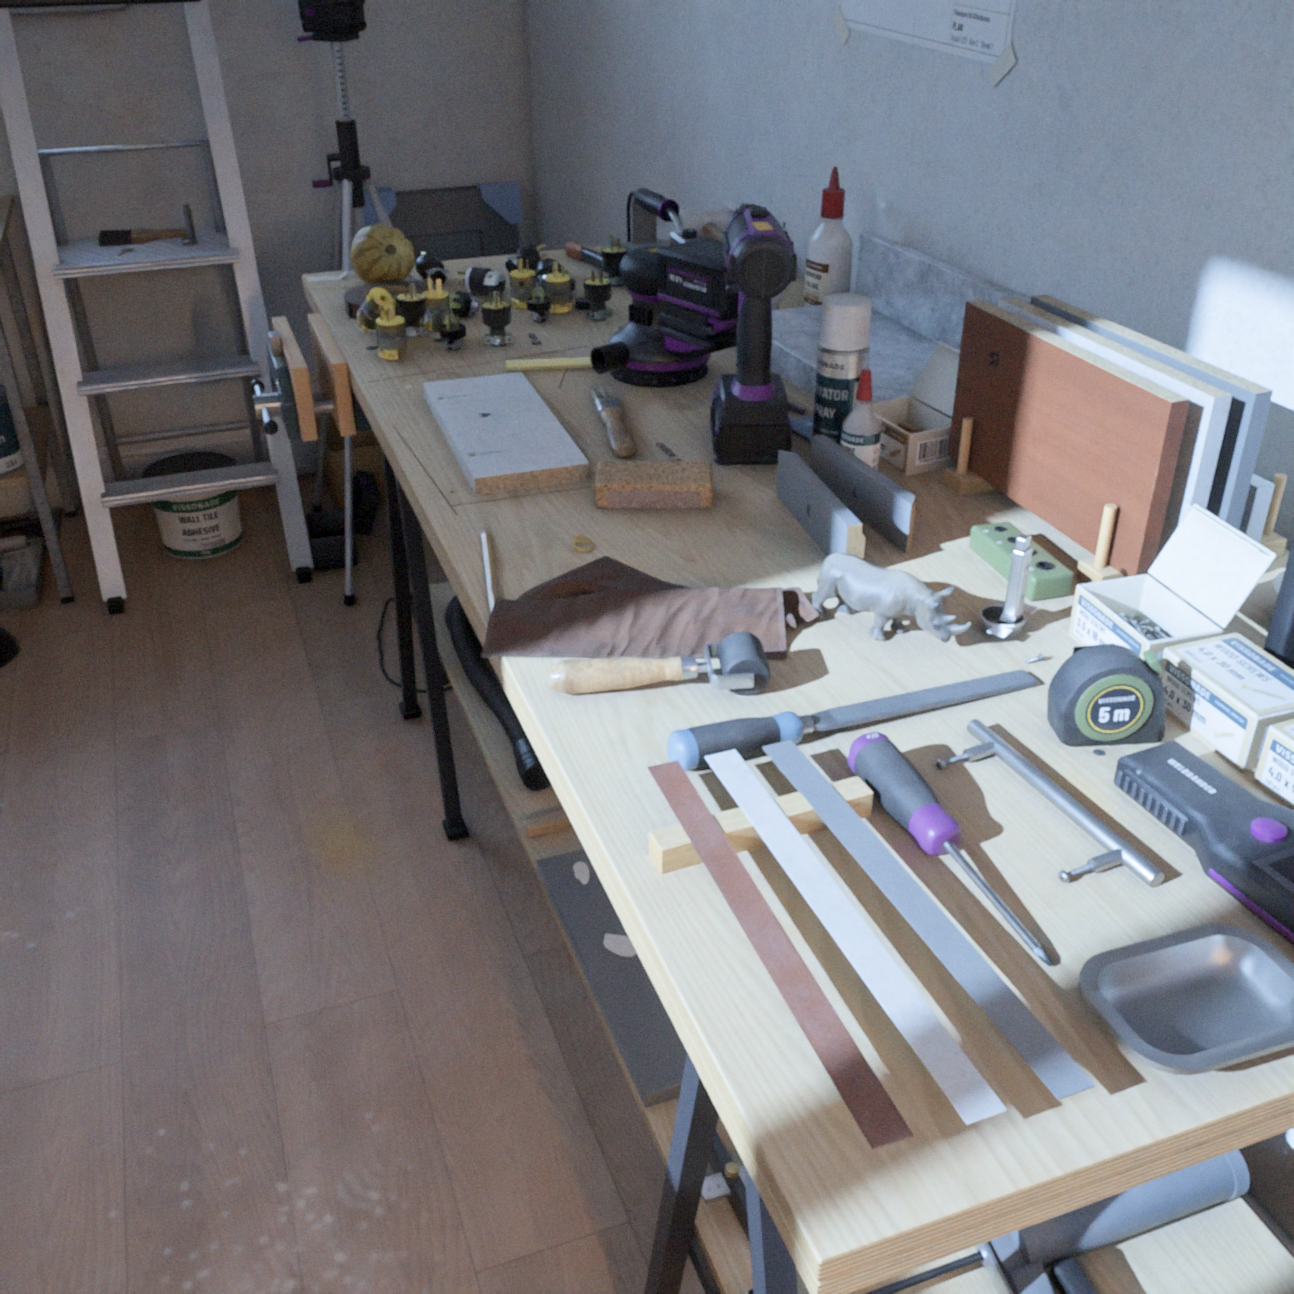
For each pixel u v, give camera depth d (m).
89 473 2.796
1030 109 1.442
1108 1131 0.636
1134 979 0.711
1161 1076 0.665
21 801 2.276
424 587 2.051
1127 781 0.852
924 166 1.660
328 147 3.171
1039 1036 0.661
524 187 3.382
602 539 1.210
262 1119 1.687
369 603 2.892
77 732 2.460
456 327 1.687
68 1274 1.501
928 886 0.791
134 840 2.181
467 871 2.107
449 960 1.934
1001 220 1.528
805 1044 0.684
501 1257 1.516
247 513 3.309
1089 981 0.692
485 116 3.264
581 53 2.839
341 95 2.621
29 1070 1.760
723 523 1.238
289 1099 1.715
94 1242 1.536
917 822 0.816
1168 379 1.061
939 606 1.000
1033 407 1.180
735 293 1.320
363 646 2.730
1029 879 0.796
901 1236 0.591
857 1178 0.614
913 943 0.749
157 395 3.309
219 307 3.260
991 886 0.790
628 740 0.927
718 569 1.156
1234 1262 1.180
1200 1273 1.171
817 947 0.746
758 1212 0.913
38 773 2.347
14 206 2.997
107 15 2.883
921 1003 0.681
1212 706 0.905
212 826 2.212
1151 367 1.080
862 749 0.865
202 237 2.883
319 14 2.530
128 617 2.844
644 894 0.786
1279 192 1.143
